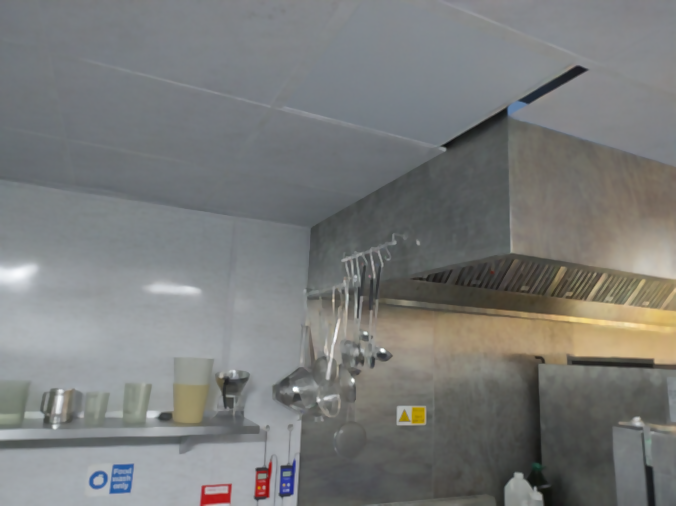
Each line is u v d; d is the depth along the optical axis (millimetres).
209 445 2440
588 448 2864
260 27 1112
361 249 2226
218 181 2146
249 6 1046
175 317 2475
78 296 2311
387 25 1090
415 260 1810
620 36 1087
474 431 3101
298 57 1219
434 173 1769
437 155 1766
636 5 992
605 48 1130
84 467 2207
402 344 2991
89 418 2229
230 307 2596
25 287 2229
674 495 833
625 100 1346
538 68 1223
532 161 1469
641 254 1608
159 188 2283
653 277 1641
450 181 1674
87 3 1060
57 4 1067
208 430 2159
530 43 1122
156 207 2525
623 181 1633
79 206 2377
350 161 1859
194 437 2418
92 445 2234
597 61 1180
